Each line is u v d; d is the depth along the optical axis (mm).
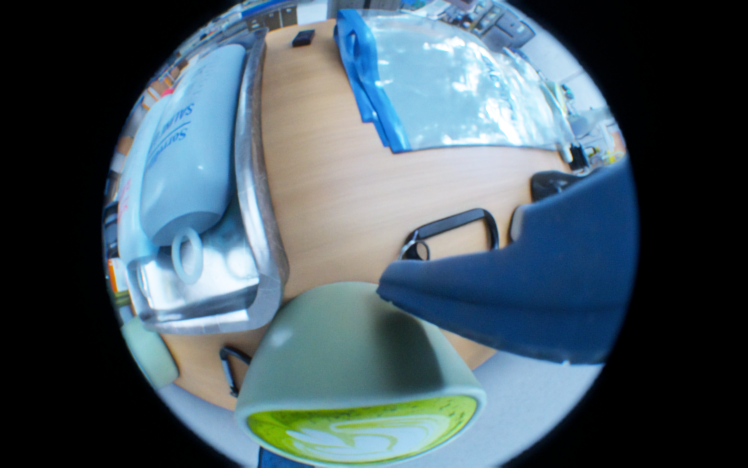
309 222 85
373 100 94
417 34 112
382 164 93
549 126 151
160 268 56
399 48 102
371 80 94
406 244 83
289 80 84
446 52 116
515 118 127
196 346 62
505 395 56
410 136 97
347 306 50
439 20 1459
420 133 98
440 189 99
